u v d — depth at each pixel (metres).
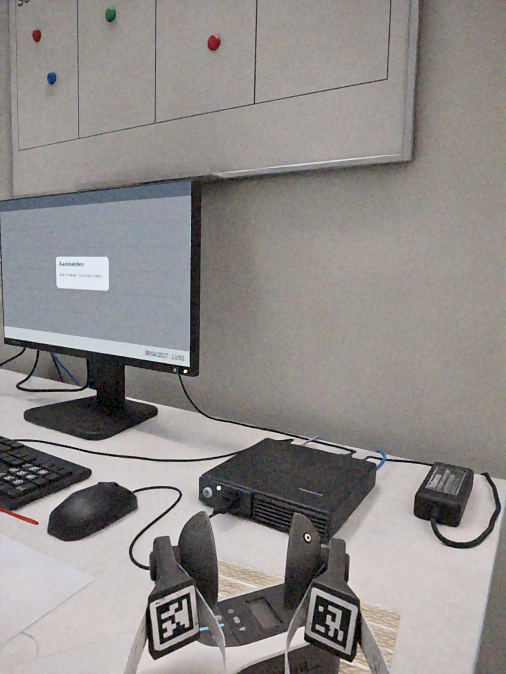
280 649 0.311
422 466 0.756
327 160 0.859
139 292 0.831
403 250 0.818
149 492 0.648
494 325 0.754
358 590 0.455
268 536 0.546
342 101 0.834
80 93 1.183
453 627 0.407
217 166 0.987
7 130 1.382
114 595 0.440
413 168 0.796
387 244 0.832
